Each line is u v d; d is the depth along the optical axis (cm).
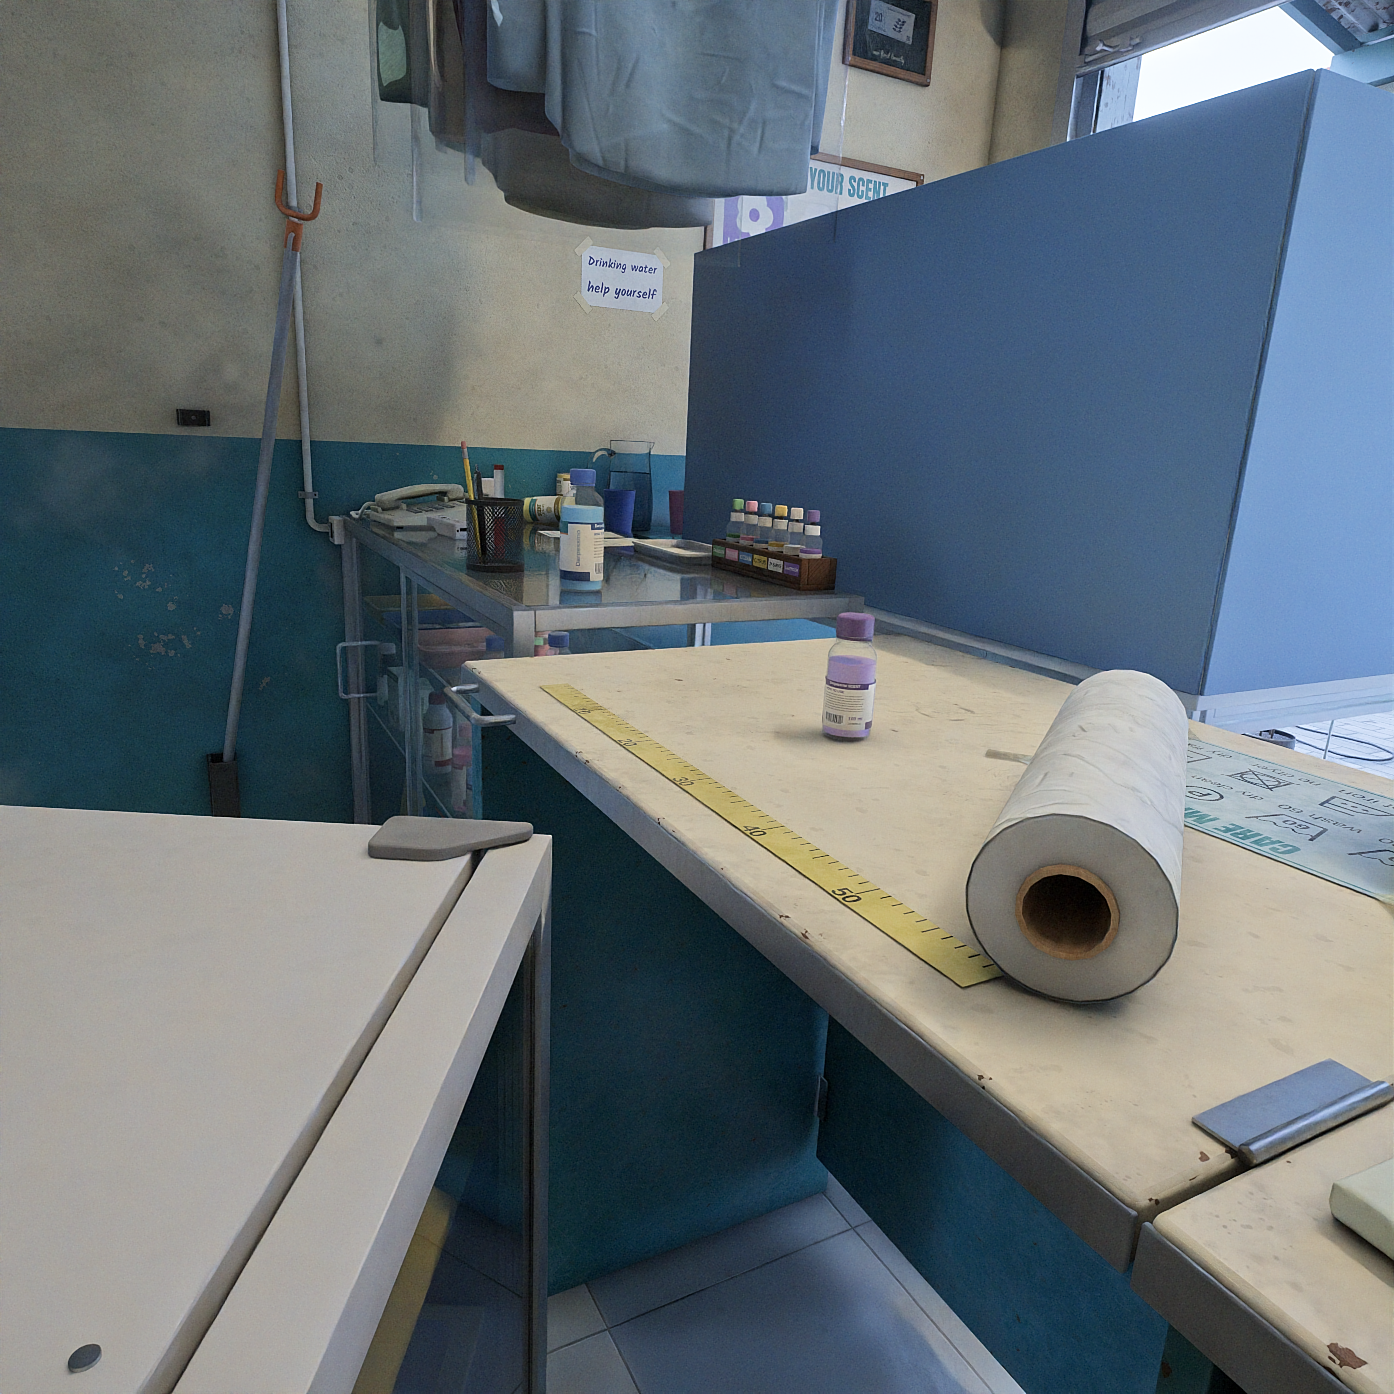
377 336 212.4
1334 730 447.2
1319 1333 28.8
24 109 176.1
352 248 206.0
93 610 200.2
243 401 203.5
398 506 198.7
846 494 153.3
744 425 178.5
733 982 136.2
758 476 175.7
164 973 51.9
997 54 268.0
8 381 184.6
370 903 60.6
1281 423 97.7
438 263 214.6
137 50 181.5
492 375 225.9
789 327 163.4
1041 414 118.1
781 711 92.3
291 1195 37.5
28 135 177.2
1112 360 108.8
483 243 217.9
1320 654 111.0
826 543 159.0
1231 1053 42.2
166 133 186.5
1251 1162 35.6
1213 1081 40.2
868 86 252.3
